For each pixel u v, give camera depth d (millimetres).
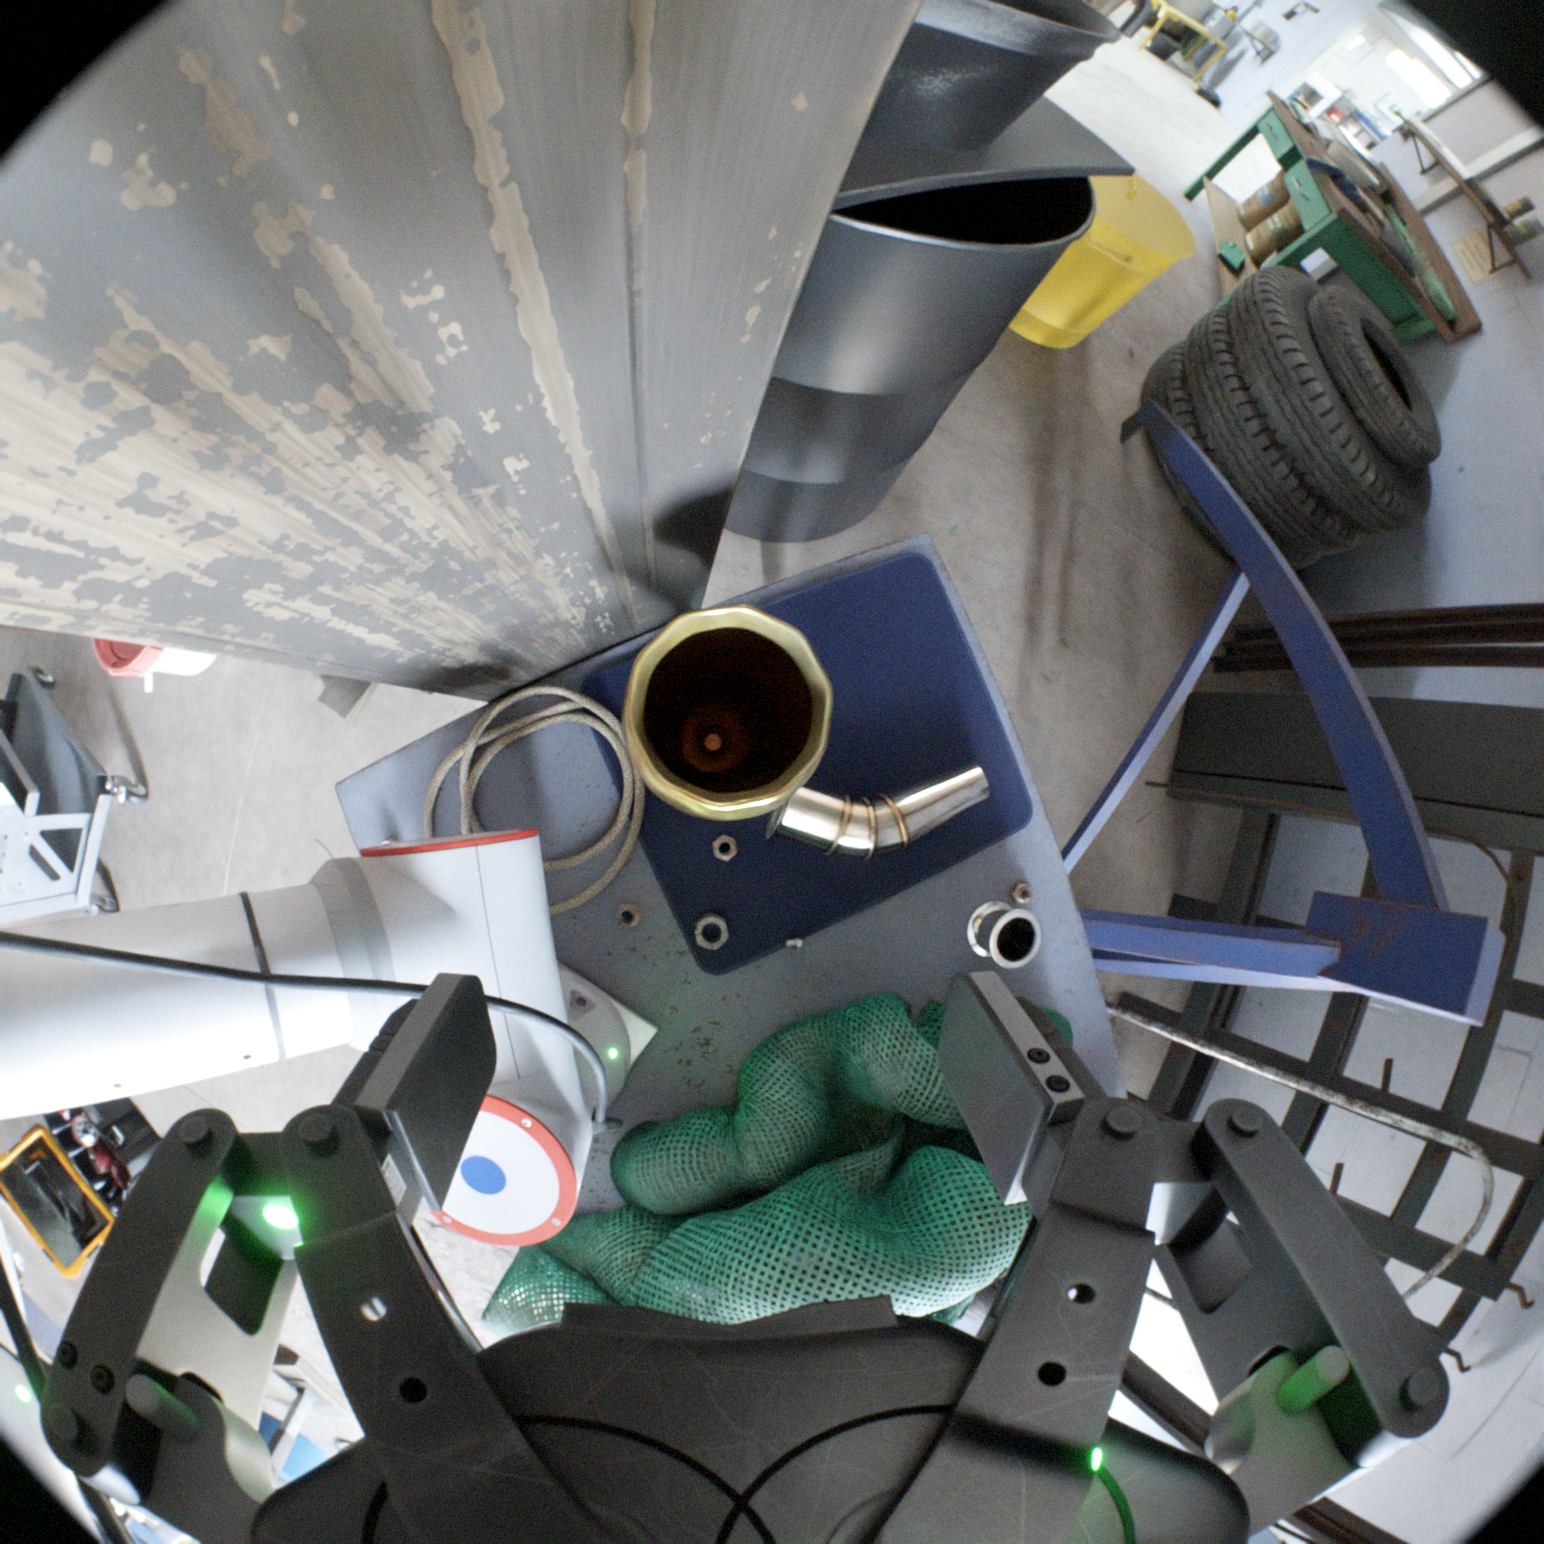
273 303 53
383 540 155
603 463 181
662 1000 532
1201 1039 1063
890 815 504
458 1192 296
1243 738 1240
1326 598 1415
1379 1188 731
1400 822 468
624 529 254
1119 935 786
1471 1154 466
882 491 1149
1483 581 807
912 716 558
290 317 59
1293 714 1126
